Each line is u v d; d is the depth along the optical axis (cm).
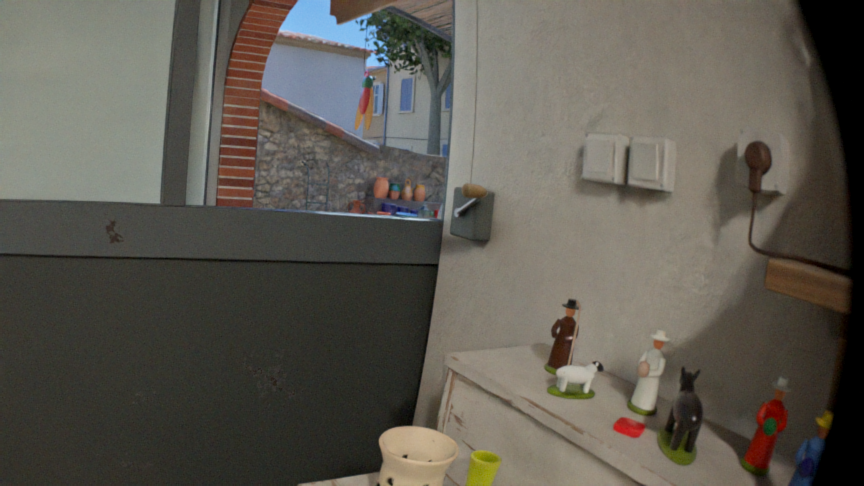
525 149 85.6
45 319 95.6
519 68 85.4
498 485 60.2
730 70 44.1
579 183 73.8
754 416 40.7
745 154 39.9
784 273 26.4
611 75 65.3
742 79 42.4
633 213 63.4
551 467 52.0
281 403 110.7
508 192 90.3
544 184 81.5
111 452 103.3
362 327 112.3
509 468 58.8
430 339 112.7
